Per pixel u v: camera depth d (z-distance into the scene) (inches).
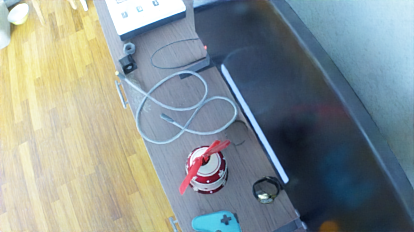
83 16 64.94
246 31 20.46
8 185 49.60
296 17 15.28
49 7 66.80
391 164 12.17
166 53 35.34
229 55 26.00
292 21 15.17
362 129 12.85
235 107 32.27
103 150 52.44
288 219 28.03
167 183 29.47
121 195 49.39
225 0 21.48
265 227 27.78
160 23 36.03
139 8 35.25
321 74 14.20
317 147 17.61
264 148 27.46
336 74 13.92
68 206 48.46
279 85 19.22
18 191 49.22
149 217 48.03
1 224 46.65
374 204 13.76
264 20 17.31
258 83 22.46
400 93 20.08
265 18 17.08
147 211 48.40
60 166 51.23
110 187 49.89
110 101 56.17
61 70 59.17
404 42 17.76
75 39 62.30
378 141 12.60
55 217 47.64
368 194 14.02
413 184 21.87
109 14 38.05
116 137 53.39
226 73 28.96
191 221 28.05
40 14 61.65
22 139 53.22
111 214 48.12
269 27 17.12
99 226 47.29
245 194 29.03
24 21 64.80
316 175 19.19
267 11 16.48
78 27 63.65
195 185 28.14
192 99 32.97
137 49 35.64
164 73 34.27
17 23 63.23
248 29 20.00
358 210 15.50
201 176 26.19
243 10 19.39
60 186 49.80
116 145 52.80
